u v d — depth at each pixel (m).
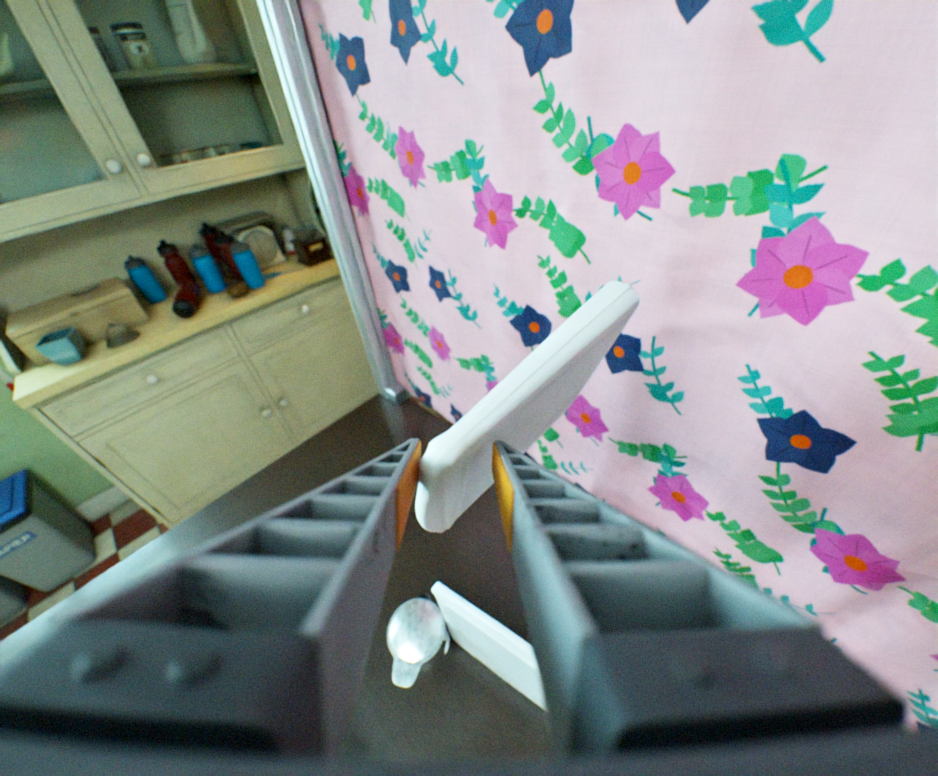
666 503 0.494
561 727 0.054
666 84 0.257
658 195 0.299
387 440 0.805
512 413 0.164
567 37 0.287
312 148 0.556
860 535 0.321
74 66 0.886
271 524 0.078
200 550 0.066
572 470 0.602
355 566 0.065
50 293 1.211
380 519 0.086
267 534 0.078
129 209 1.283
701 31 0.227
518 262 0.452
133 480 1.273
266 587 0.063
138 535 1.532
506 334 0.533
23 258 1.127
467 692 0.454
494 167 0.398
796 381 0.299
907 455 0.270
